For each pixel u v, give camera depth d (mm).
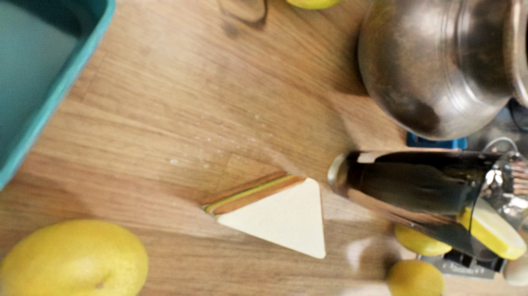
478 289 583
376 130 342
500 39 195
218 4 222
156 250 227
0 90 162
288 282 306
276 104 264
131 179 209
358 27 301
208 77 227
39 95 172
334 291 348
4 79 163
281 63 260
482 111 248
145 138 210
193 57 218
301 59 270
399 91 223
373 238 372
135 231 216
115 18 189
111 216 206
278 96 263
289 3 254
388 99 235
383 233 382
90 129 191
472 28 204
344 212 335
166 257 232
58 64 174
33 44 167
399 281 362
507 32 181
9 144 168
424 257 437
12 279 138
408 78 216
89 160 194
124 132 202
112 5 136
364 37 235
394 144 364
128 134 204
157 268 230
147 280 227
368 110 329
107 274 148
